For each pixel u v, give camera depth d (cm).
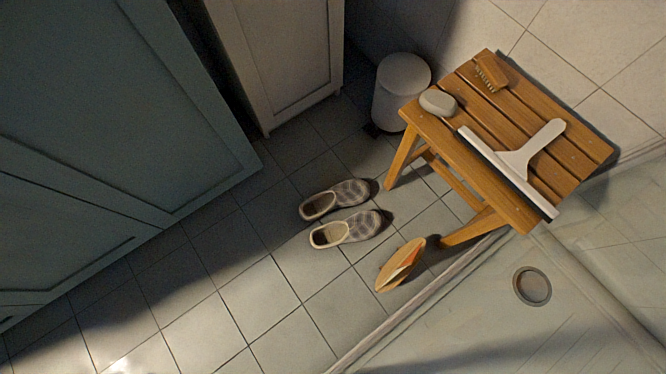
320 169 107.9
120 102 50.3
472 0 71.7
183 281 94.3
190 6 74.9
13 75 38.4
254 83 82.9
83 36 39.8
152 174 68.8
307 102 106.4
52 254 69.2
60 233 65.5
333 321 90.3
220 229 100.2
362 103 117.9
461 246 98.2
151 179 69.9
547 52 64.3
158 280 94.4
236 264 96.2
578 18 56.1
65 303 92.1
